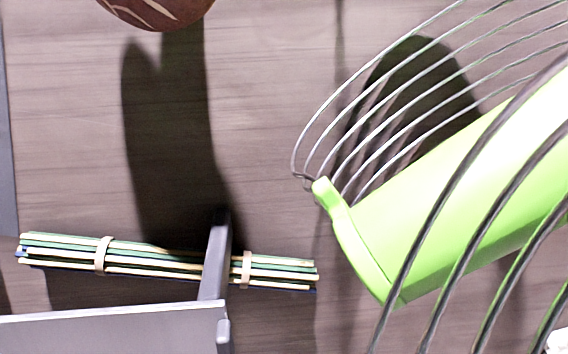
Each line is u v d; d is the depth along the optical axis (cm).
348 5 14.2
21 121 15.4
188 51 14.6
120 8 11.4
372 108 16.1
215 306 11.2
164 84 15.1
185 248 18.1
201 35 14.3
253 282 17.9
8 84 14.7
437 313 6.7
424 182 8.4
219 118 15.9
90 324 11.2
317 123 16.2
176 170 16.9
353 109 16.1
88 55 14.4
